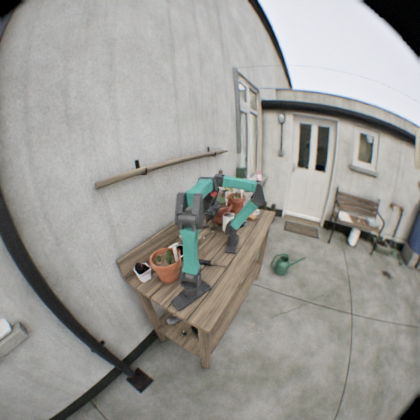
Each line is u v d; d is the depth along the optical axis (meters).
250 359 1.068
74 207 0.584
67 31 0.219
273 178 2.918
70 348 0.618
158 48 0.603
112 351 0.890
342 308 1.241
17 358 0.335
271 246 2.371
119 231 0.807
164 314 1.334
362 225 1.824
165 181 0.995
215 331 1.116
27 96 0.273
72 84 0.392
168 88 0.784
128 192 0.797
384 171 1.496
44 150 0.417
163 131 0.868
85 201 0.620
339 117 1.637
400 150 1.096
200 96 1.031
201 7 0.614
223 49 1.065
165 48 0.635
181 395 0.851
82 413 0.570
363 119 1.324
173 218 1.146
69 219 0.576
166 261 0.825
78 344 0.664
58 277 0.565
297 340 1.117
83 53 0.346
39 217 0.465
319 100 2.770
